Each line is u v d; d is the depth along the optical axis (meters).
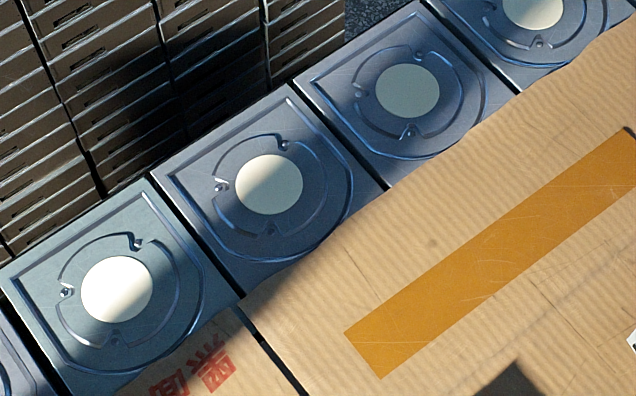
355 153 0.816
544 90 0.826
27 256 0.764
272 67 1.430
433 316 0.731
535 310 0.734
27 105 1.137
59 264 0.763
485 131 0.808
